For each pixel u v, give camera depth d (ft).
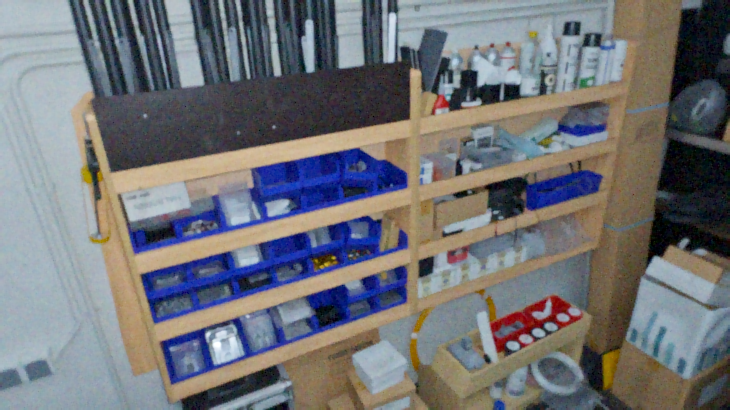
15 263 4.509
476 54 5.709
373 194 5.332
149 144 4.046
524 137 6.572
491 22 5.882
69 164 4.404
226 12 4.119
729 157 7.559
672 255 6.245
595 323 8.099
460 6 5.608
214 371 5.220
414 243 5.801
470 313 7.780
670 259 6.255
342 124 4.782
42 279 4.668
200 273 5.195
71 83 4.178
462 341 6.415
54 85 4.128
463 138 6.222
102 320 5.088
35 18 3.902
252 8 4.134
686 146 8.118
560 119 6.995
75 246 4.691
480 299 7.761
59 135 4.283
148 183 4.160
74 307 4.822
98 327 5.012
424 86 5.323
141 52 4.170
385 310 6.057
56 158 4.339
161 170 4.168
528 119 6.711
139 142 4.005
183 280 4.983
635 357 6.918
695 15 7.468
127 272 4.980
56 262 4.590
